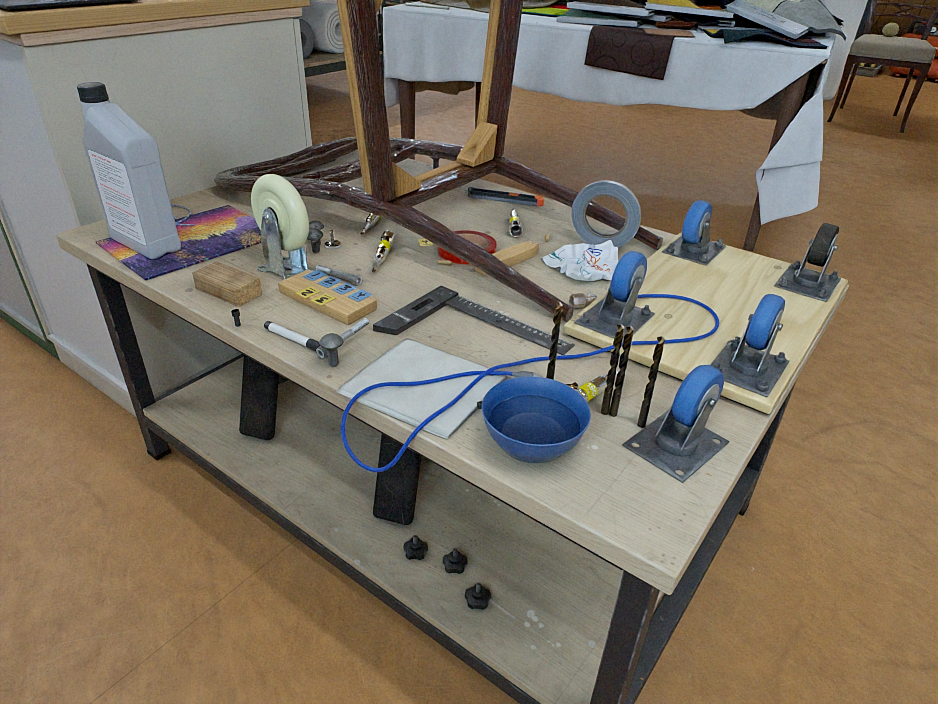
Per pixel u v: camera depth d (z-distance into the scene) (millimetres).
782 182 2328
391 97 2947
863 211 2954
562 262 1135
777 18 2259
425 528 1167
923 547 1361
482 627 1010
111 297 1269
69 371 1764
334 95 4419
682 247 1179
